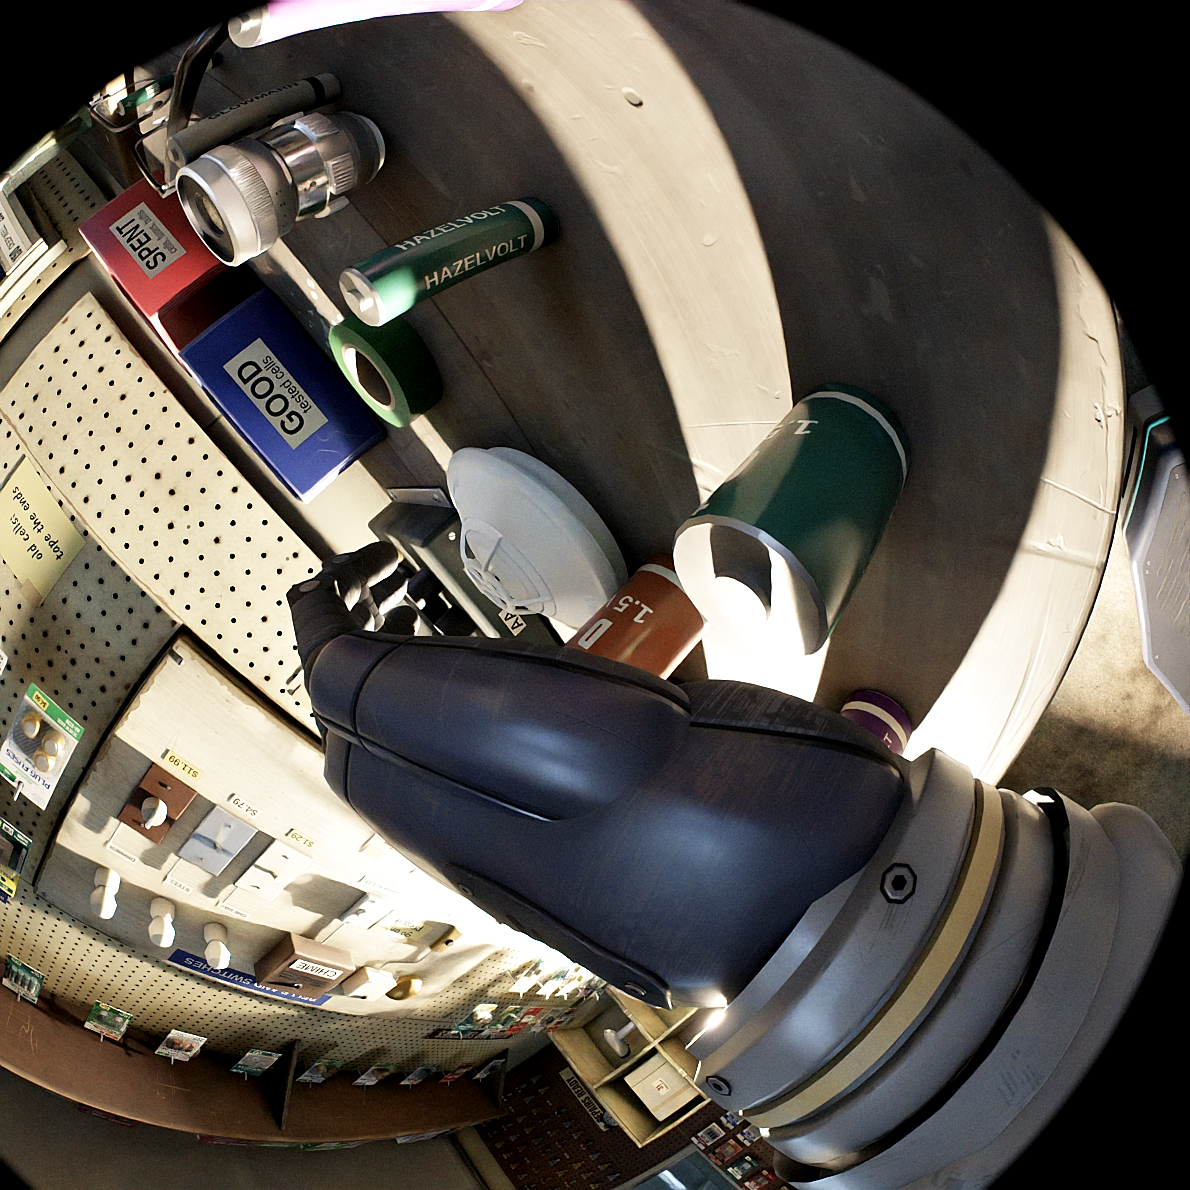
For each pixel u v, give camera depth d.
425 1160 1.140
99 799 0.374
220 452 0.352
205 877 0.486
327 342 0.206
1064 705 0.442
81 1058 0.300
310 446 0.246
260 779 0.487
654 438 0.106
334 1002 0.716
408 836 0.069
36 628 0.291
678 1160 0.969
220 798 0.466
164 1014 0.528
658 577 0.142
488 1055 1.295
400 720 0.059
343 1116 0.721
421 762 0.059
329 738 0.083
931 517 0.054
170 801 0.425
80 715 0.351
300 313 0.194
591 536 0.154
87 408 0.247
